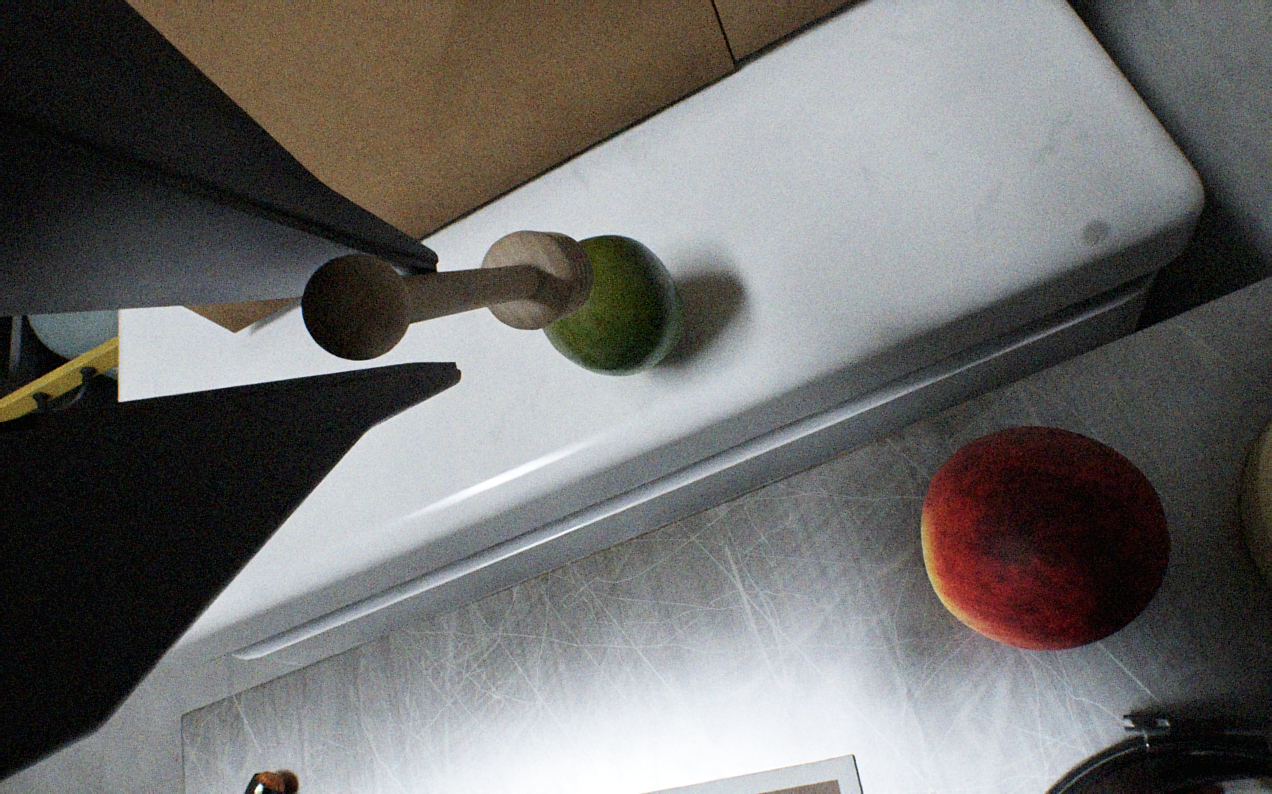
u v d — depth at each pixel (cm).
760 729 29.9
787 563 31.6
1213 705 25.6
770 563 31.8
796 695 29.9
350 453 40.4
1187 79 45.9
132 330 49.1
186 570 6.7
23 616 5.3
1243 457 27.6
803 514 32.0
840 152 36.9
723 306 36.2
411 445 39.3
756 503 32.8
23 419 5.8
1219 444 28.0
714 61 39.1
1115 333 39.9
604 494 39.4
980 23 36.7
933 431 31.4
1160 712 26.0
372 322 9.6
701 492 42.7
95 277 9.5
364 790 34.2
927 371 38.9
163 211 8.0
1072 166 33.1
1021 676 27.7
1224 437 28.0
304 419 8.6
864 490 31.5
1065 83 34.4
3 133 6.0
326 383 9.1
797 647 30.4
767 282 35.9
